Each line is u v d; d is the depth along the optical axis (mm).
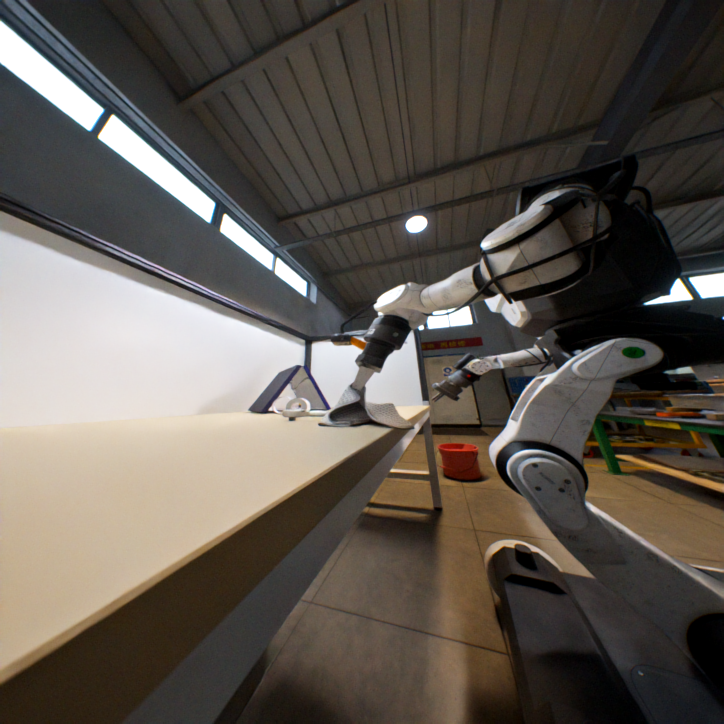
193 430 355
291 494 101
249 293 2717
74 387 607
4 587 51
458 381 830
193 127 2319
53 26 1438
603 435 1658
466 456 1563
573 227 265
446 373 4531
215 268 2314
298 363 1615
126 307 738
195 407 895
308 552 120
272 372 1345
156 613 52
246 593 73
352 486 161
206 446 217
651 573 341
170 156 2186
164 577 54
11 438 315
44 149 1322
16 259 551
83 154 1482
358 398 405
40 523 80
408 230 2788
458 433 3510
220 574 67
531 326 553
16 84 1259
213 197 2619
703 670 295
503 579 517
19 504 96
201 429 366
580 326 463
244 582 73
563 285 283
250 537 78
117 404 682
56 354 586
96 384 646
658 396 2049
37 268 579
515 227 248
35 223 578
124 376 707
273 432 306
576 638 388
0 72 1214
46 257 596
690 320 404
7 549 65
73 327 622
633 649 383
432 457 1205
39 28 1355
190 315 933
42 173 1301
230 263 2510
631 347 404
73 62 1492
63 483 121
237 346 1133
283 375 1031
